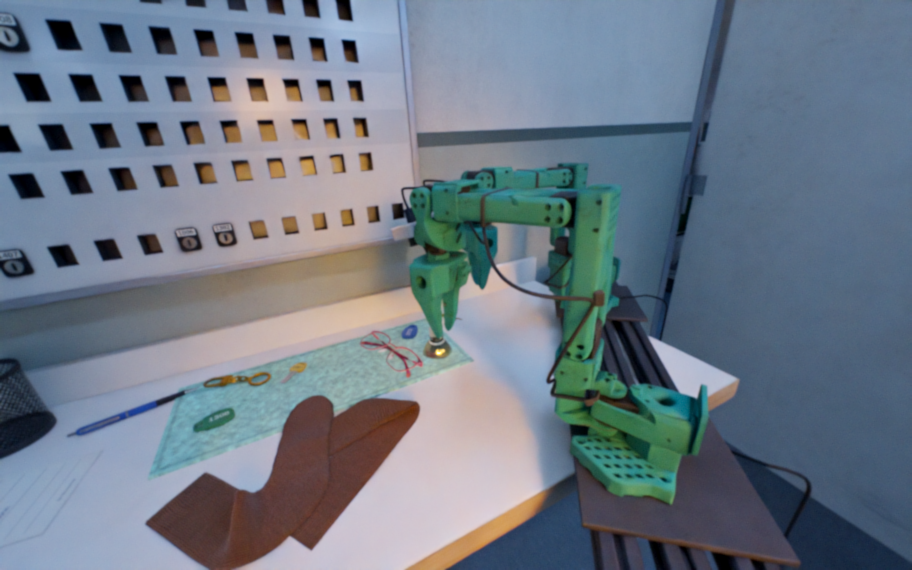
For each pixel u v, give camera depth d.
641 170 0.901
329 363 0.553
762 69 0.797
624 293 0.663
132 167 0.428
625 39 0.745
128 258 0.456
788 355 0.865
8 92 0.365
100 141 0.416
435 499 0.336
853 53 0.669
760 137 0.826
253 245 0.516
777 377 0.896
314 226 0.584
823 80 0.713
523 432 0.407
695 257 1.024
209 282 0.545
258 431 0.425
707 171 0.947
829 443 0.826
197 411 0.465
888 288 0.690
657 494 0.285
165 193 0.451
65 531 0.326
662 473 0.293
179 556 0.300
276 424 0.435
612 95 0.779
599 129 0.794
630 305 0.616
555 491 0.349
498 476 0.356
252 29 0.435
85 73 0.385
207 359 0.567
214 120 0.448
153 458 0.400
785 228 0.819
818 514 0.875
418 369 0.526
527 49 0.653
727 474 0.305
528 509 0.337
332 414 0.443
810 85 0.732
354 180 0.550
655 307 1.146
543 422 0.420
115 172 0.436
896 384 0.707
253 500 0.327
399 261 0.679
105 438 0.433
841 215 0.729
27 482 0.377
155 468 0.382
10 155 0.380
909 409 0.698
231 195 0.483
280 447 0.398
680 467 0.314
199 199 0.469
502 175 0.468
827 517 0.859
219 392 0.500
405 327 0.650
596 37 0.711
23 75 0.377
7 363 0.439
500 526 0.324
